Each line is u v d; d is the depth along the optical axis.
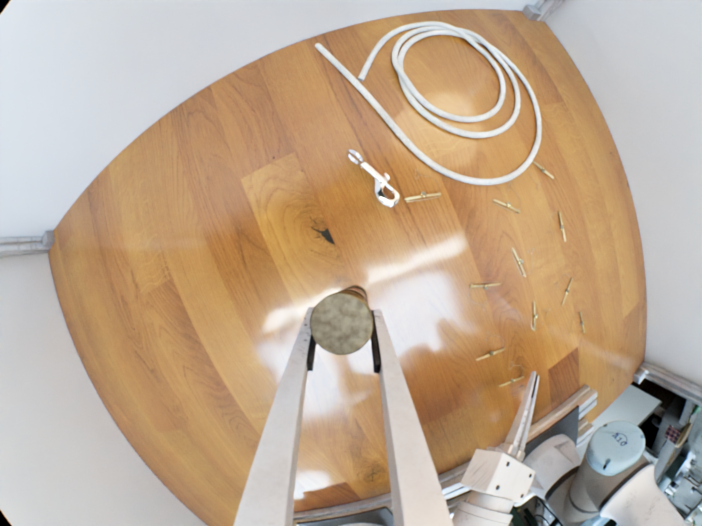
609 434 0.179
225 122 0.312
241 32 0.236
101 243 0.317
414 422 0.063
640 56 0.155
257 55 0.297
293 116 0.316
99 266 0.319
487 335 0.346
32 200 0.196
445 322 0.342
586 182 0.334
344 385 0.345
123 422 0.344
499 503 0.157
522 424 0.223
